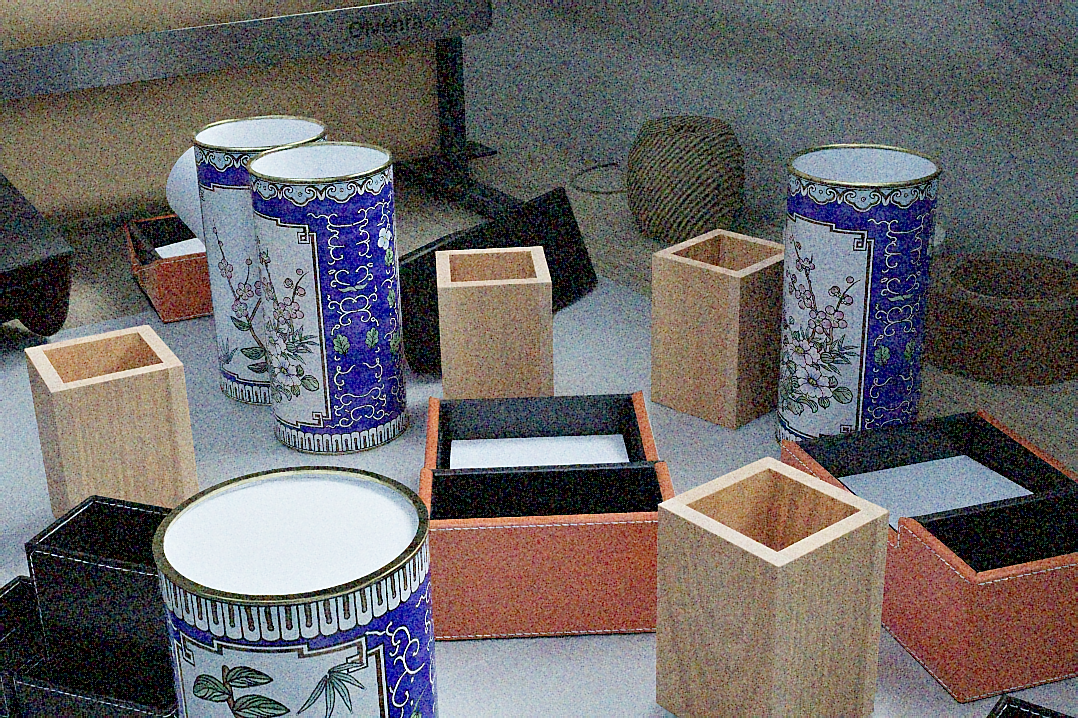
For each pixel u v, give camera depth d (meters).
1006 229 1.004
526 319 0.799
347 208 0.759
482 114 1.560
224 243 0.838
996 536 0.628
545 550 0.623
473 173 1.335
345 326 0.782
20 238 0.913
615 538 0.622
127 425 0.693
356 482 0.445
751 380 0.825
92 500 0.611
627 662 0.622
